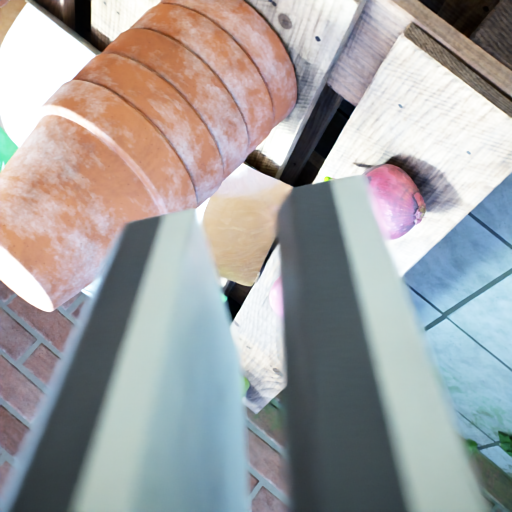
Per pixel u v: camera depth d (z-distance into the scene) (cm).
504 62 66.7
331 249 6.3
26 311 177.2
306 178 124.1
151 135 68.0
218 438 6.7
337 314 5.3
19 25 96.6
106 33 95.6
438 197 77.8
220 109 71.7
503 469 186.3
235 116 72.9
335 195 7.3
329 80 79.1
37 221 65.6
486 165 70.1
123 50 72.0
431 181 76.7
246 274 116.3
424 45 65.7
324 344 5.0
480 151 69.3
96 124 67.1
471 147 69.7
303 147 114.0
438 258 140.2
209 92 71.0
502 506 183.3
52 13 100.5
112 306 6.2
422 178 77.2
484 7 76.7
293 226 6.9
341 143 81.4
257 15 74.1
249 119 74.6
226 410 7.4
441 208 78.7
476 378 163.0
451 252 136.3
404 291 5.4
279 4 72.2
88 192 66.7
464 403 174.4
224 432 7.1
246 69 73.0
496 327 144.2
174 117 69.2
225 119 72.2
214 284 8.2
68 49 95.7
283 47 75.3
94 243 67.8
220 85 71.5
